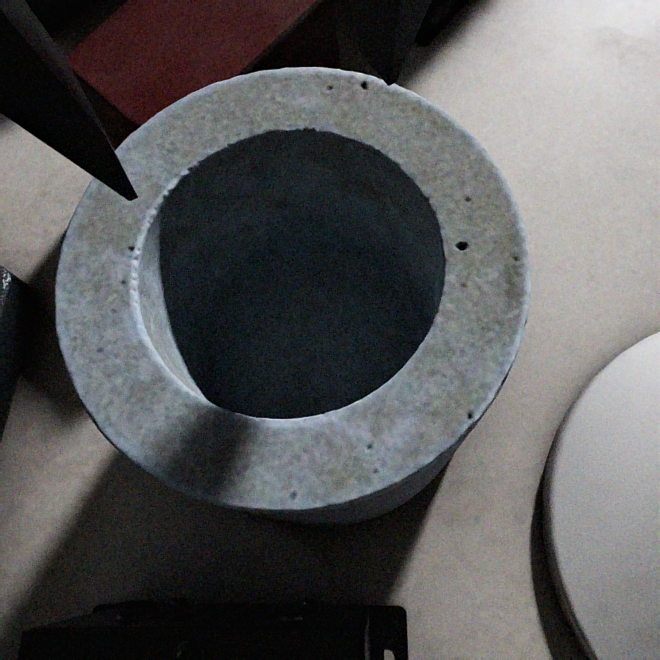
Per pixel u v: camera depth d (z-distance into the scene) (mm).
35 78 75
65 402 223
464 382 123
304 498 119
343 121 144
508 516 200
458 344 126
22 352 224
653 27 253
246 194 164
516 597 193
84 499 212
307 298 199
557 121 244
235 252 184
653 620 178
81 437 218
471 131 245
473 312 128
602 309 219
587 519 189
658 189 232
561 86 248
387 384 124
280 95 148
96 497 212
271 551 202
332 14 212
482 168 138
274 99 147
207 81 198
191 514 208
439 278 141
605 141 239
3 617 202
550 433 207
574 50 253
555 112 245
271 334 196
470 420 121
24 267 241
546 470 202
